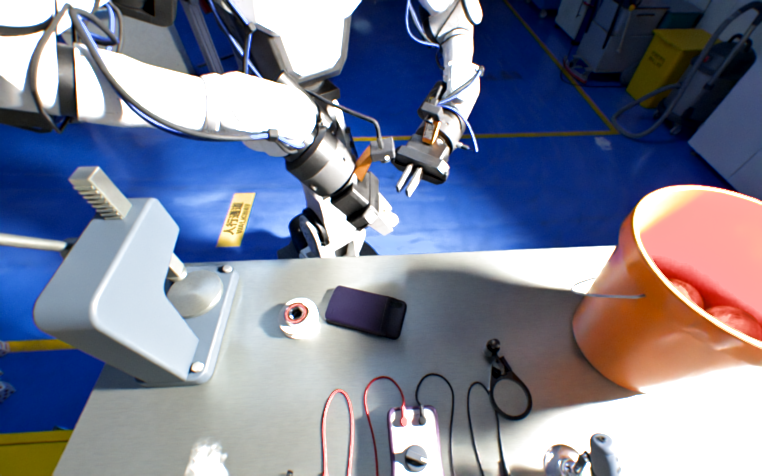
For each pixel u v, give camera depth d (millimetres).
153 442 512
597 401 554
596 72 2912
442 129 655
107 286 388
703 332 364
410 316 648
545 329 633
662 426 532
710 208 500
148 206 465
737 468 497
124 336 411
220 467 492
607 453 392
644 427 530
